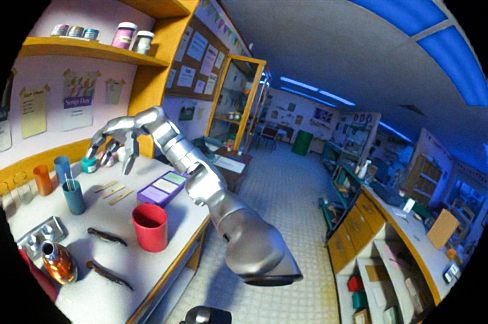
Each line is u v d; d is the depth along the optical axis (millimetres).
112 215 314
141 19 444
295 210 2231
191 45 912
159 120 291
